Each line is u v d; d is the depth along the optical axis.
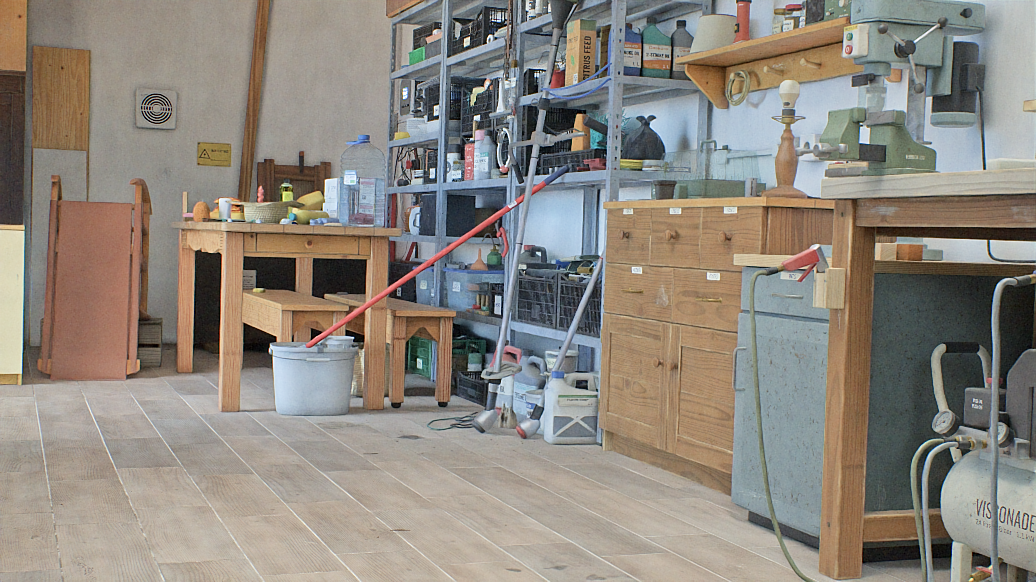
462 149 6.657
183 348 6.784
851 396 3.009
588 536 3.378
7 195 7.536
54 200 6.594
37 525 3.304
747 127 4.705
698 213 4.086
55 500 3.606
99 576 2.847
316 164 8.737
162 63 8.364
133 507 3.547
